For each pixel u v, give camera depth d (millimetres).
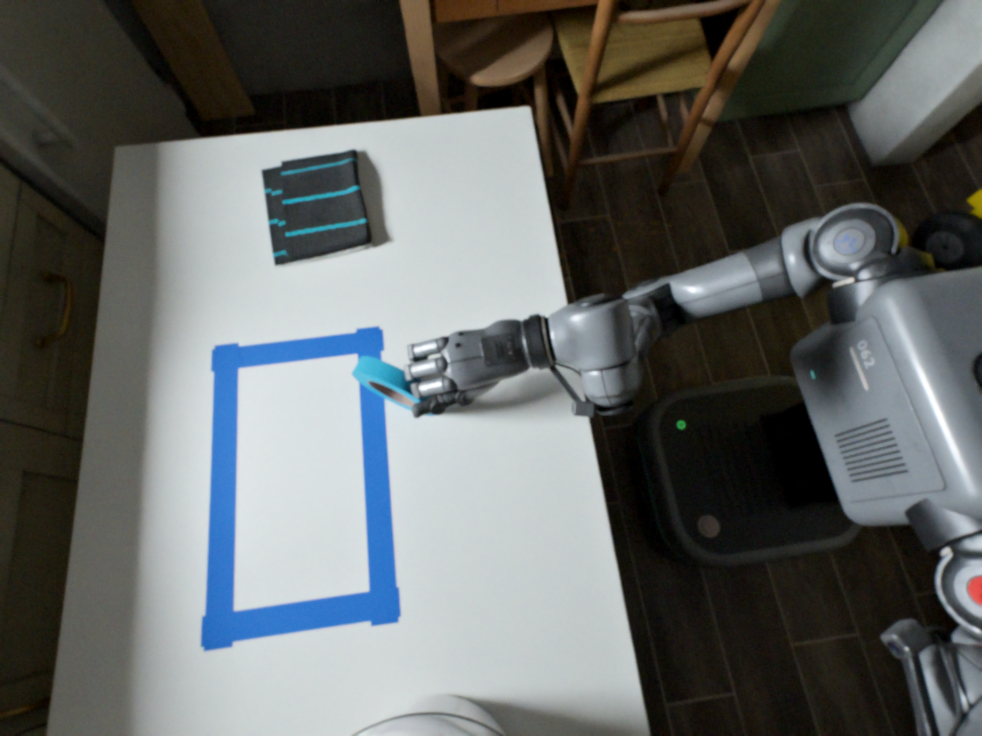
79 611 715
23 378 896
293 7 1644
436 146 951
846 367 719
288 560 734
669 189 1790
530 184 926
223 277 870
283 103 1903
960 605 591
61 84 1043
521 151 948
